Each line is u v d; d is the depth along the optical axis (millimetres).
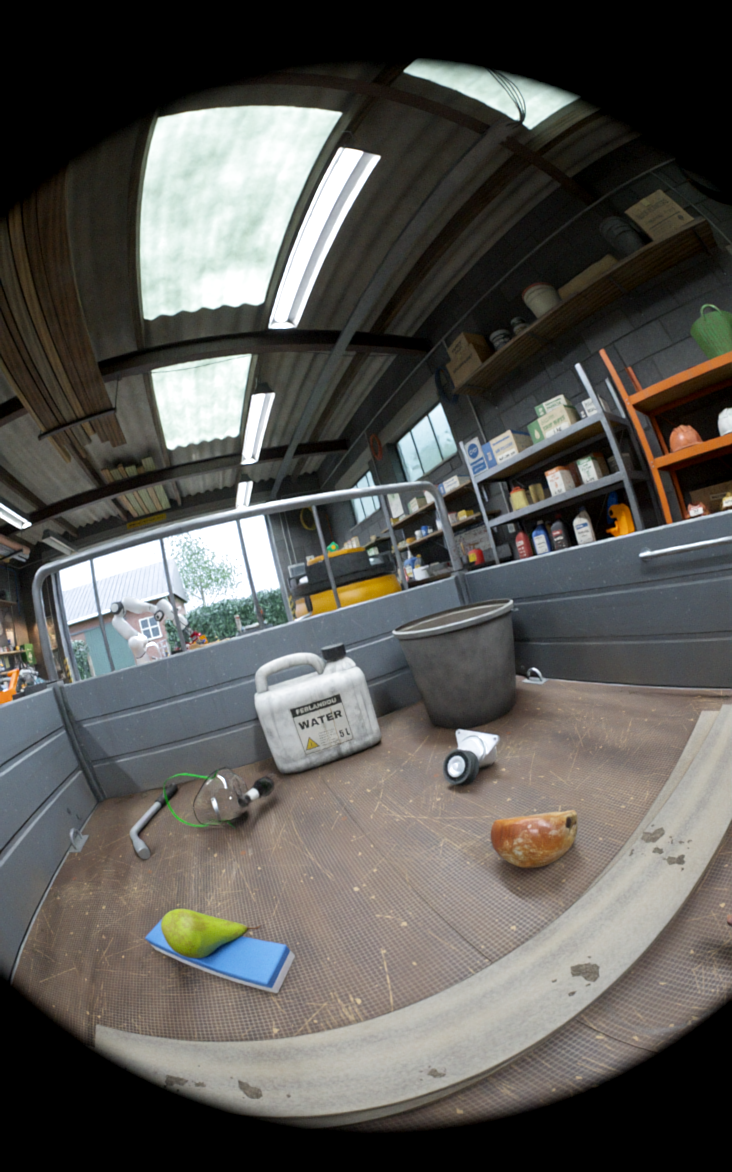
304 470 6409
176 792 667
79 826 449
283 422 4375
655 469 1258
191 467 4233
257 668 841
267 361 2993
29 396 1136
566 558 733
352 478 5317
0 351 638
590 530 1826
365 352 3051
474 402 2731
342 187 871
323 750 724
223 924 222
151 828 496
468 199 1213
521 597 895
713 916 83
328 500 955
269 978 167
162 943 188
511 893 258
